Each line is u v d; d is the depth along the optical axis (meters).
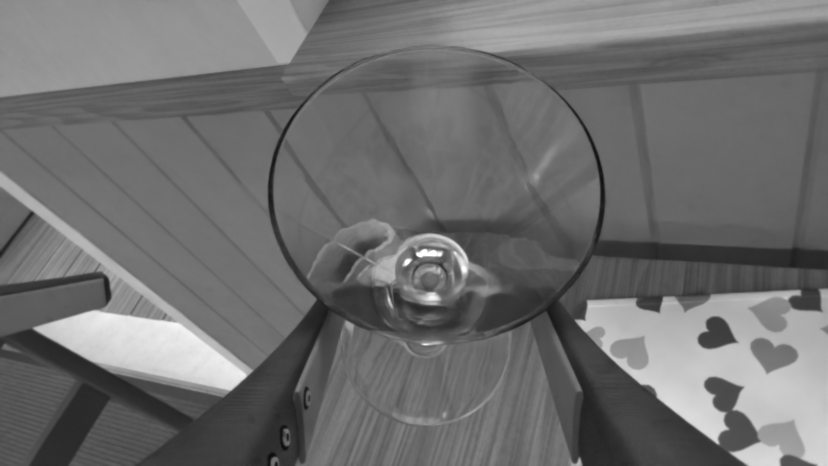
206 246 0.898
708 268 0.489
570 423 0.098
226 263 0.927
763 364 0.429
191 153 0.695
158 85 0.607
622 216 0.553
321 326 0.120
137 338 1.803
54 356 0.754
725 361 0.439
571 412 0.097
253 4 0.478
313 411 0.105
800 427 0.397
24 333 0.726
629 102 0.446
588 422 0.091
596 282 0.517
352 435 0.512
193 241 0.898
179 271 1.019
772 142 0.436
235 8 0.496
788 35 0.315
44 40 0.612
